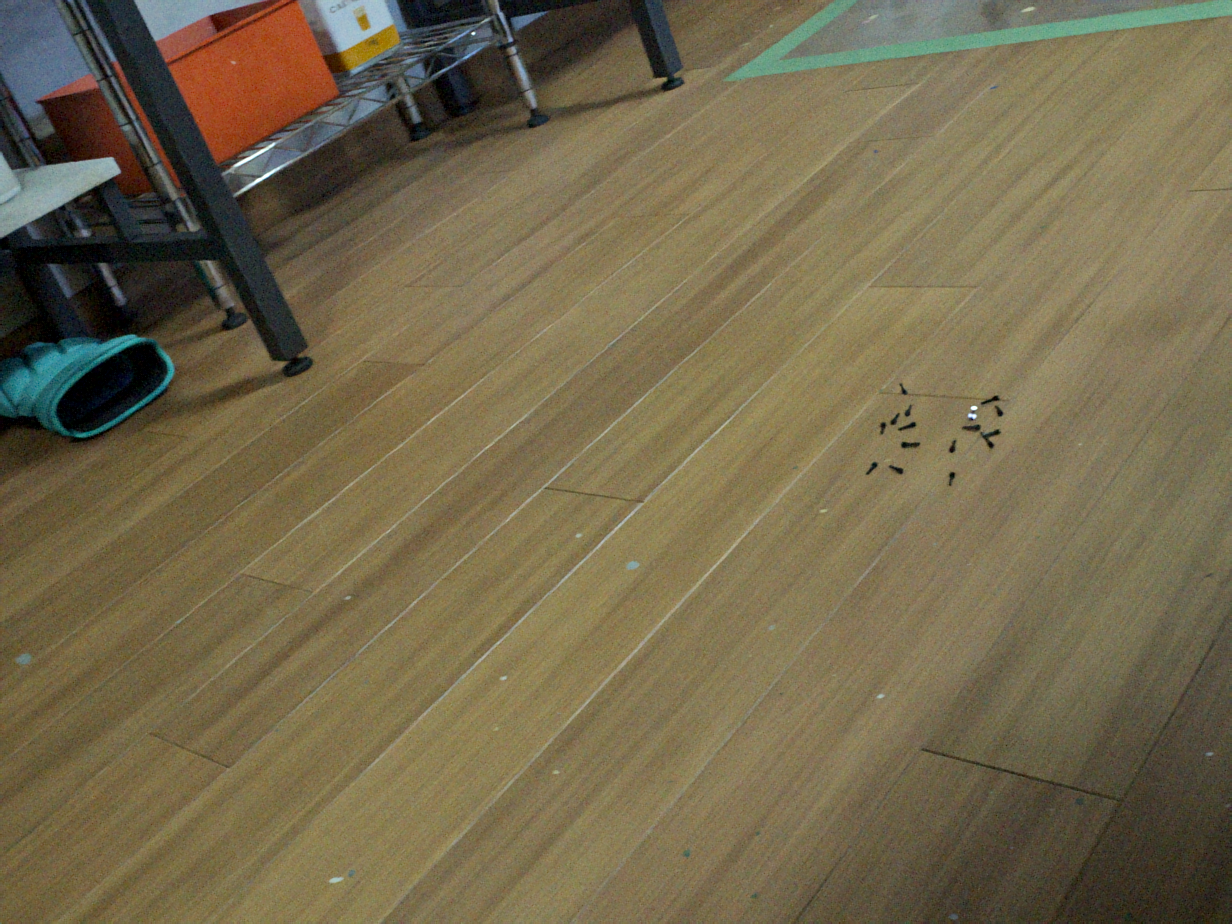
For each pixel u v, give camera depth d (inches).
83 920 31.21
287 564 42.58
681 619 33.12
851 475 35.93
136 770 35.69
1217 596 27.59
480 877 28.00
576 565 36.80
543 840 28.28
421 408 49.26
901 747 27.05
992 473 33.84
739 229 53.41
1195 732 24.86
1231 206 41.28
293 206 79.25
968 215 47.21
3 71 67.47
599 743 30.27
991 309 40.96
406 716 33.62
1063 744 25.69
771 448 38.49
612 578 35.67
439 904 27.74
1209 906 21.81
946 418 36.69
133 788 35.03
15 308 68.83
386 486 44.85
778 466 37.55
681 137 66.17
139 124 60.52
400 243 67.23
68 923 31.30
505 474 42.68
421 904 27.92
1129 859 23.06
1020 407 35.91
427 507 42.60
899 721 27.67
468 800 30.16
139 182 65.08
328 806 31.69
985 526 32.13
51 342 69.94
